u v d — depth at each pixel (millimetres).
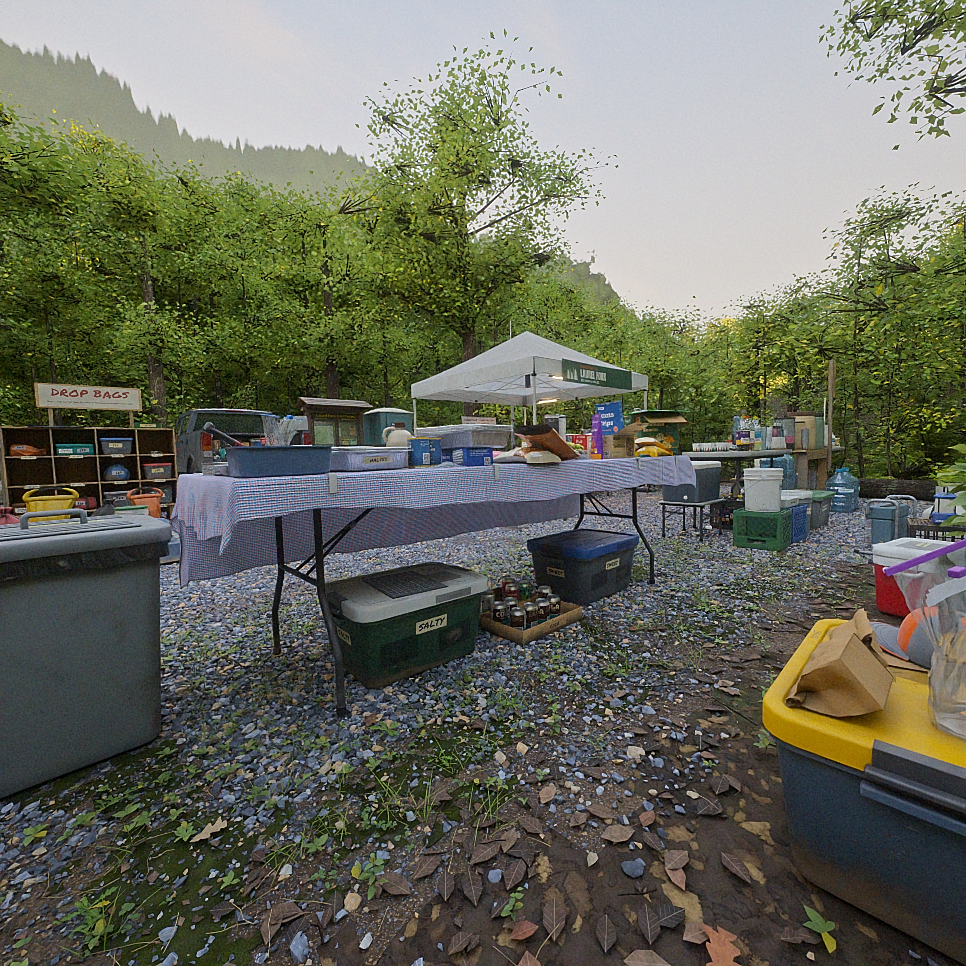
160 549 1261
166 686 1615
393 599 1573
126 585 1220
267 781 1124
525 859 882
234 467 1182
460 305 13484
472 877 852
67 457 5807
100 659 1193
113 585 1200
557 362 6573
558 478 1916
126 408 6157
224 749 1233
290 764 1187
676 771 1116
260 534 1875
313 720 1375
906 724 766
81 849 942
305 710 1434
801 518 3845
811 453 5251
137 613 1241
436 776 1128
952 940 686
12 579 1067
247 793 1078
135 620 1239
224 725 1361
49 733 1133
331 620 1424
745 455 3949
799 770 796
